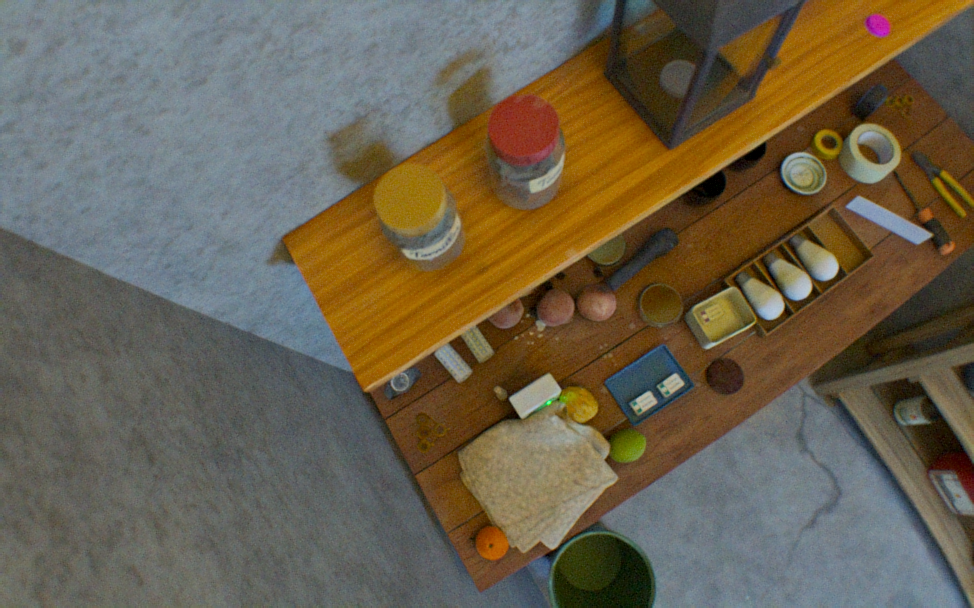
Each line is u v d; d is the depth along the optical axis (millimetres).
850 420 1717
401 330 532
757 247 1041
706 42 397
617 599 1540
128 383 414
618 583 1637
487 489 966
